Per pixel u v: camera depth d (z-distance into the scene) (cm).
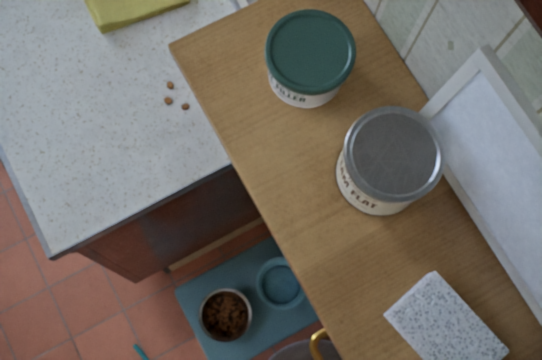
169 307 167.5
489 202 57.9
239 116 64.0
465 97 54.6
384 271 60.0
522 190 53.1
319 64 59.7
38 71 101.8
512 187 54.1
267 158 62.8
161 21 104.3
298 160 62.8
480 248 60.7
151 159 98.1
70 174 97.4
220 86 64.8
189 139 99.0
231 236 168.2
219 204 126.0
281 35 60.5
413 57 63.5
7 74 101.6
